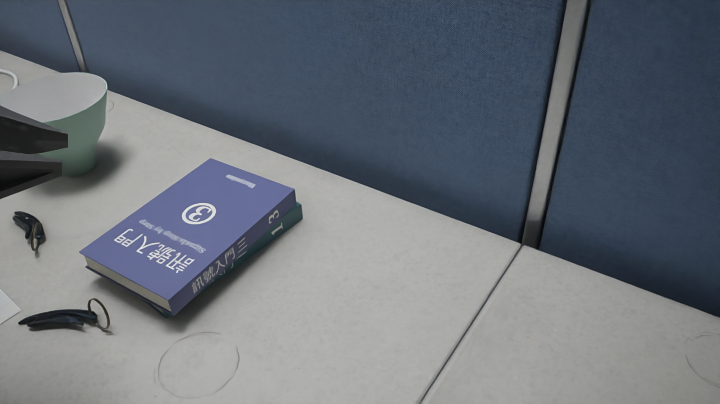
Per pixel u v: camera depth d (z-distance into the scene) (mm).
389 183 742
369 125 708
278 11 693
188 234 596
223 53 787
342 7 639
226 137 822
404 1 592
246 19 729
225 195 646
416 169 704
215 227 604
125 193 724
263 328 552
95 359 527
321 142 772
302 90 741
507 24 545
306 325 553
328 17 657
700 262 561
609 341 530
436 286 589
